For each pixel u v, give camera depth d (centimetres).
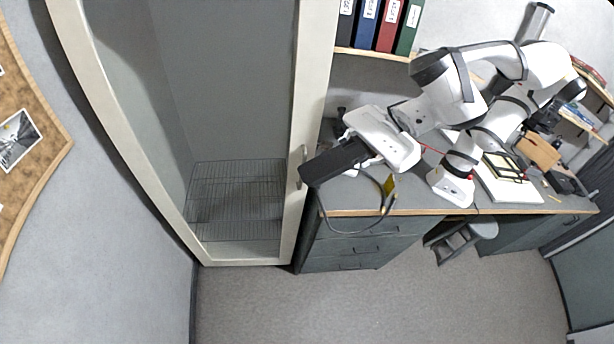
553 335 108.3
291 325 135.4
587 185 94.9
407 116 39.9
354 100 96.9
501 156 92.8
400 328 131.5
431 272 152.9
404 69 77.7
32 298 32.1
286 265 158.0
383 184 81.5
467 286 144.8
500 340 117.1
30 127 29.7
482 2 34.4
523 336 114.9
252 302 143.7
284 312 140.1
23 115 27.0
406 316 135.8
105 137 58.6
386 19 43.9
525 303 130.9
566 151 103.3
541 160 94.5
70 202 46.6
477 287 143.7
